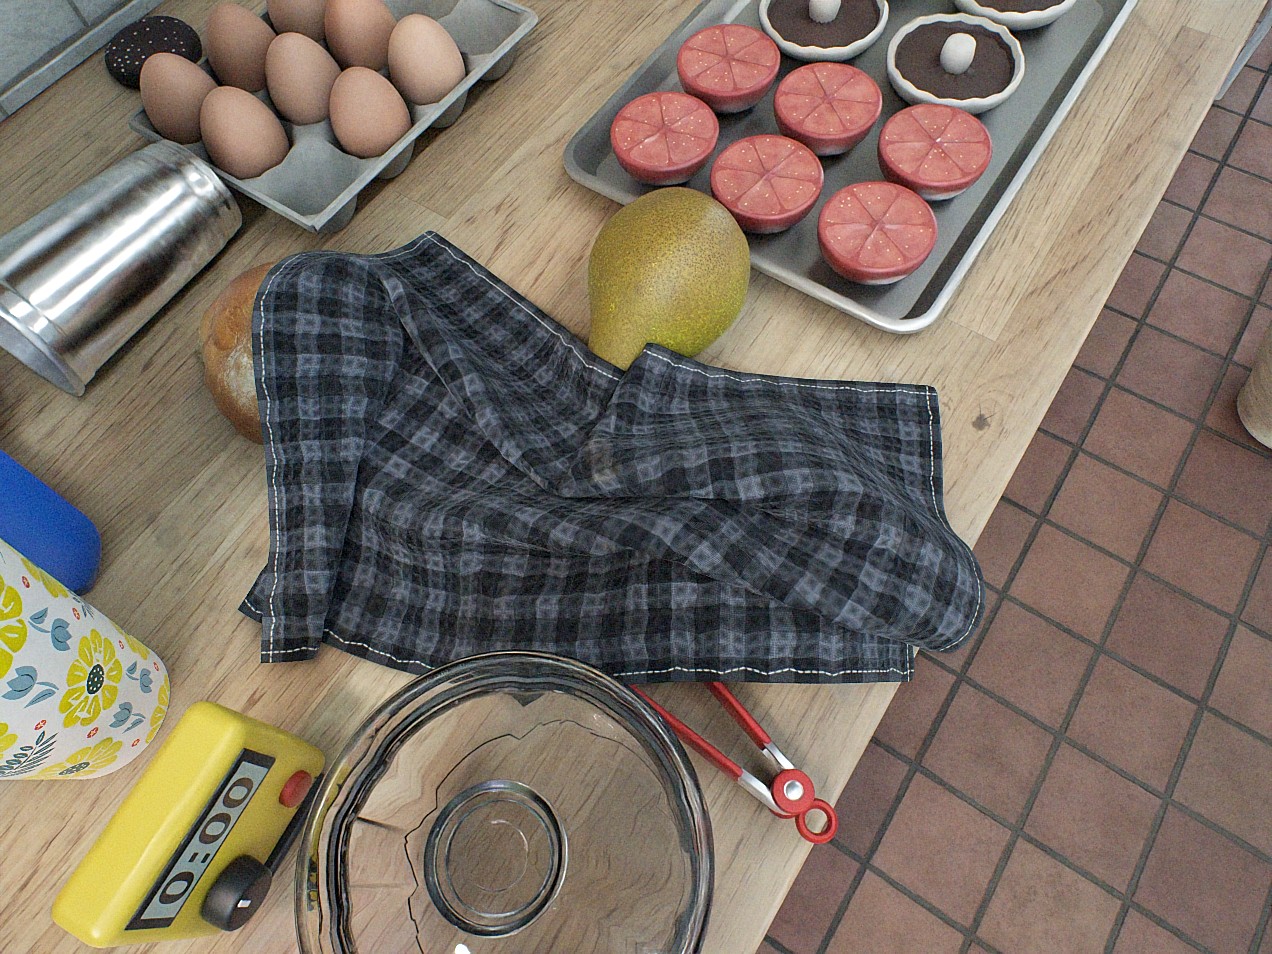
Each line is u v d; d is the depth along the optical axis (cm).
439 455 38.9
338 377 37.6
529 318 44.6
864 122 46.5
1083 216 46.7
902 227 43.1
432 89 47.9
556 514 35.2
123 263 41.3
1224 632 126.4
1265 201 162.6
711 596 33.4
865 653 33.6
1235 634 126.2
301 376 37.4
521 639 35.0
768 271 43.8
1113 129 49.5
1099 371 147.3
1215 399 143.9
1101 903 111.3
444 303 45.1
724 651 33.0
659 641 33.5
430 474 38.5
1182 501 135.9
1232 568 130.7
